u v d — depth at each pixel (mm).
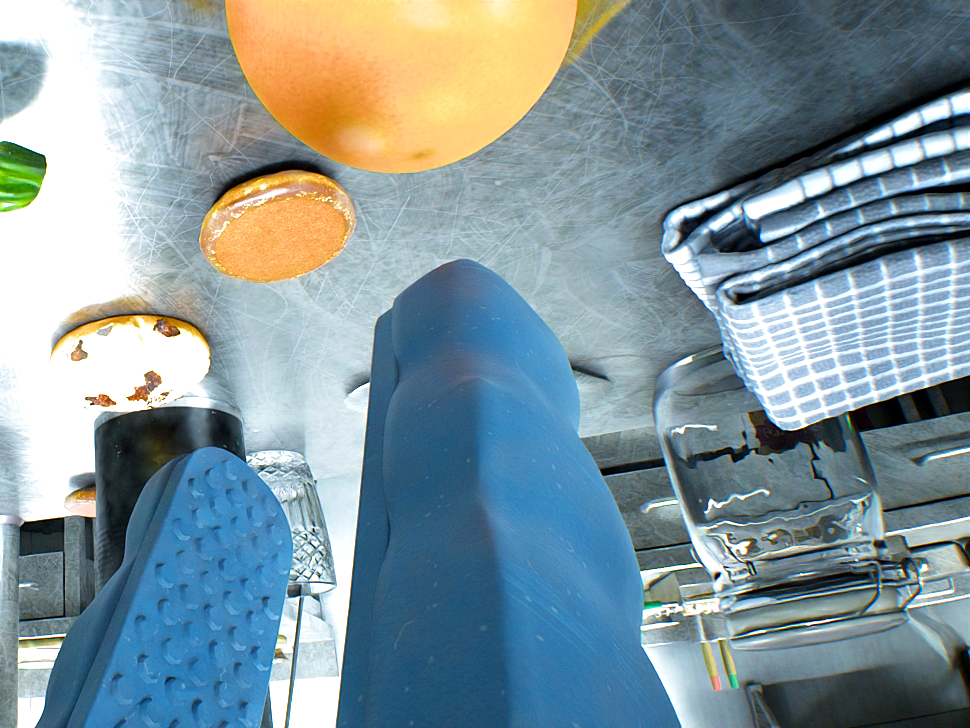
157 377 402
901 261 253
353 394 491
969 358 310
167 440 482
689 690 1835
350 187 308
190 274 363
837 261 271
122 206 314
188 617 95
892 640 1698
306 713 2154
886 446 1301
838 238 272
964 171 246
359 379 484
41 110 263
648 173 305
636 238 349
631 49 244
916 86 257
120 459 490
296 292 382
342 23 148
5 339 414
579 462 66
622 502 1444
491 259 361
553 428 67
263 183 282
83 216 319
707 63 250
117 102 261
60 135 275
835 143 285
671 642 1868
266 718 435
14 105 260
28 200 256
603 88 260
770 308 283
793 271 281
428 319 83
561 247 354
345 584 2250
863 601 379
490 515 54
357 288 381
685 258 321
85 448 578
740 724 1765
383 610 53
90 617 95
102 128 272
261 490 121
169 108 265
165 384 409
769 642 404
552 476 61
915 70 250
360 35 147
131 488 477
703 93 263
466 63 146
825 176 276
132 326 388
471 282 86
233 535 110
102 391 410
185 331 396
